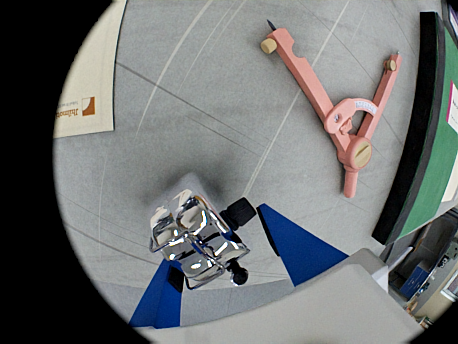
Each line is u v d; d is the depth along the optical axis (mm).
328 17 111
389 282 2814
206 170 109
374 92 151
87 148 71
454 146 255
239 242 76
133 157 87
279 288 1459
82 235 76
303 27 107
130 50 69
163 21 72
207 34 85
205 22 82
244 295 1302
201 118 99
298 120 126
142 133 86
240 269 87
